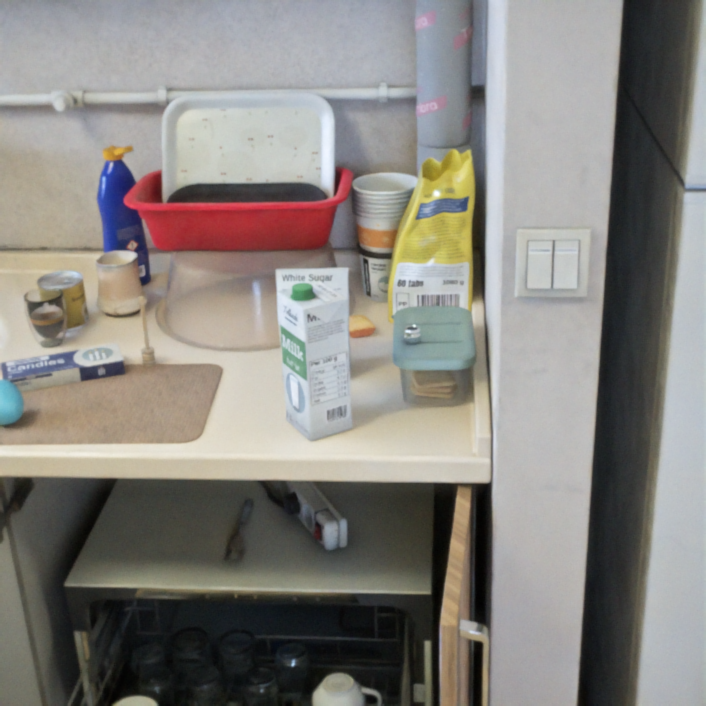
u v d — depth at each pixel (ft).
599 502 6.472
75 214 6.779
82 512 6.378
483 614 6.074
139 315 6.216
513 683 5.048
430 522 6.048
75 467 4.858
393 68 6.247
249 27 6.216
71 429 5.032
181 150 6.320
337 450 4.798
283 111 6.262
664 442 4.553
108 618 5.854
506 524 4.687
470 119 5.999
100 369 5.471
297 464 4.758
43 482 5.769
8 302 6.458
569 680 5.014
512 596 4.842
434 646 6.558
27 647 5.554
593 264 4.164
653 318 4.741
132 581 5.666
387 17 6.131
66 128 6.552
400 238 5.817
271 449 4.826
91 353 5.569
